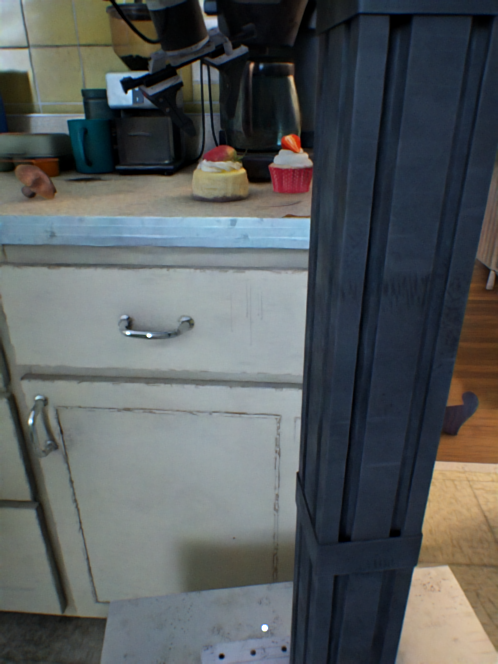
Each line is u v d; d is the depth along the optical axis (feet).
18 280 2.135
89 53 3.468
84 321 2.195
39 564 2.928
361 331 0.759
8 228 1.960
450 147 0.623
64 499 2.680
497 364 6.953
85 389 2.354
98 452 2.516
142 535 2.751
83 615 3.104
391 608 1.011
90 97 3.213
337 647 1.086
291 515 2.594
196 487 2.564
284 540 2.677
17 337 2.260
